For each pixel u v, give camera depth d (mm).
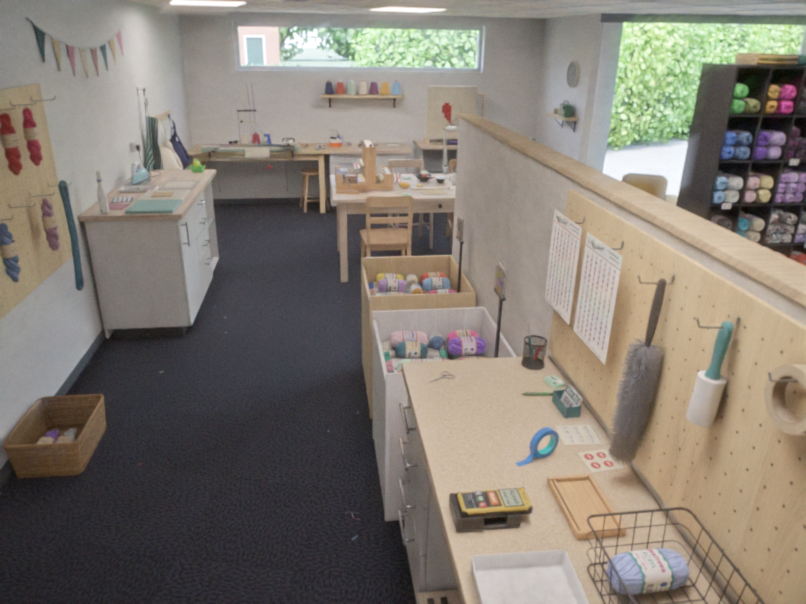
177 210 4031
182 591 2319
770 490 1082
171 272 4108
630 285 1563
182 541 2553
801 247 4348
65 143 3723
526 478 1592
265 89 7355
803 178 3951
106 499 2777
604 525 1300
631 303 1561
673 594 1256
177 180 4832
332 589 2341
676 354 1366
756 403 1113
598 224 1732
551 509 1486
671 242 1423
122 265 4048
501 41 7477
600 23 6007
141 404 3509
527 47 7542
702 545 1289
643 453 1524
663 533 1416
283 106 7456
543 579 1286
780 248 4247
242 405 3518
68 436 3105
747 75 3860
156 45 5932
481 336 3060
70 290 3731
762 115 3759
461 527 1404
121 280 4086
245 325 4504
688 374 1323
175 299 4185
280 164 7719
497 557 1303
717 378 1183
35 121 3266
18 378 3055
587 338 1705
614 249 1594
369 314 3171
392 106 7616
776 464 1066
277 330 4435
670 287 1381
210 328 4448
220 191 7756
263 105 7423
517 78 7671
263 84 7331
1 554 2464
